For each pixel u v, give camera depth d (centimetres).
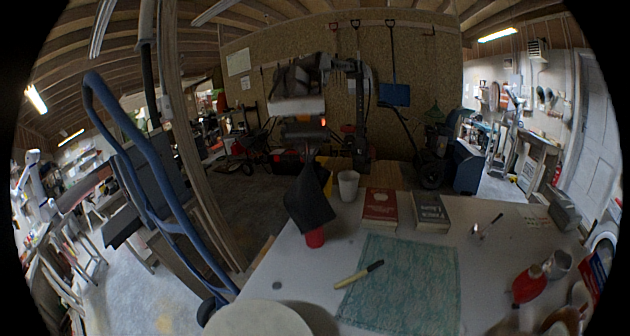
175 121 59.6
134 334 44.7
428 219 43.5
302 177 37.6
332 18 179.4
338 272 38.0
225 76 279.3
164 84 49.7
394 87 200.4
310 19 188.0
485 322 16.7
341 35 191.5
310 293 33.7
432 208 47.2
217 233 93.0
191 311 80.3
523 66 106.1
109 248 113.4
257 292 34.0
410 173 224.8
